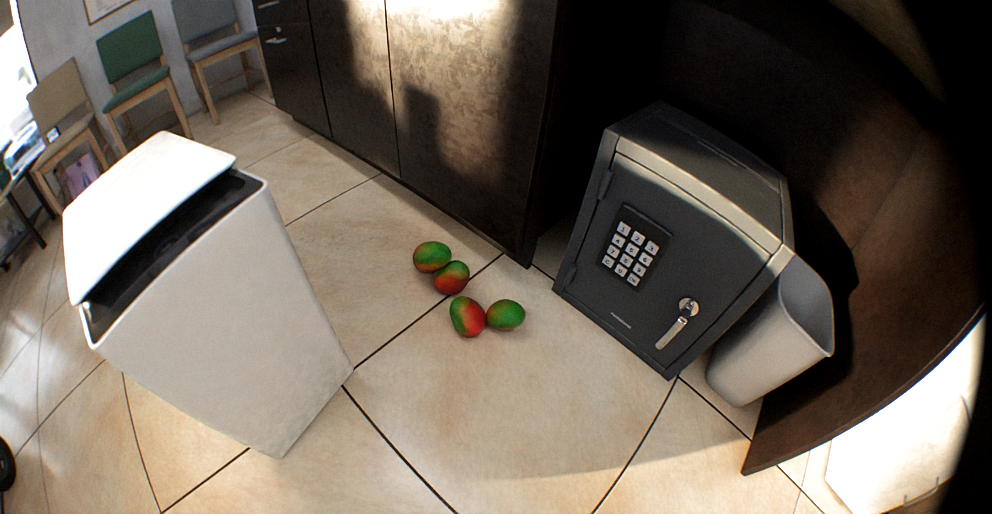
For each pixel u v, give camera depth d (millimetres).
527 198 594
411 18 507
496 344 698
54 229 1124
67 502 351
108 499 405
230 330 338
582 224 601
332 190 1047
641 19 482
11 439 370
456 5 426
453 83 549
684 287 489
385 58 632
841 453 354
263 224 325
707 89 545
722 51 453
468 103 555
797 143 419
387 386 642
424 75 587
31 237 1111
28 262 952
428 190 823
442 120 633
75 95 920
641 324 613
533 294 778
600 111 598
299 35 823
